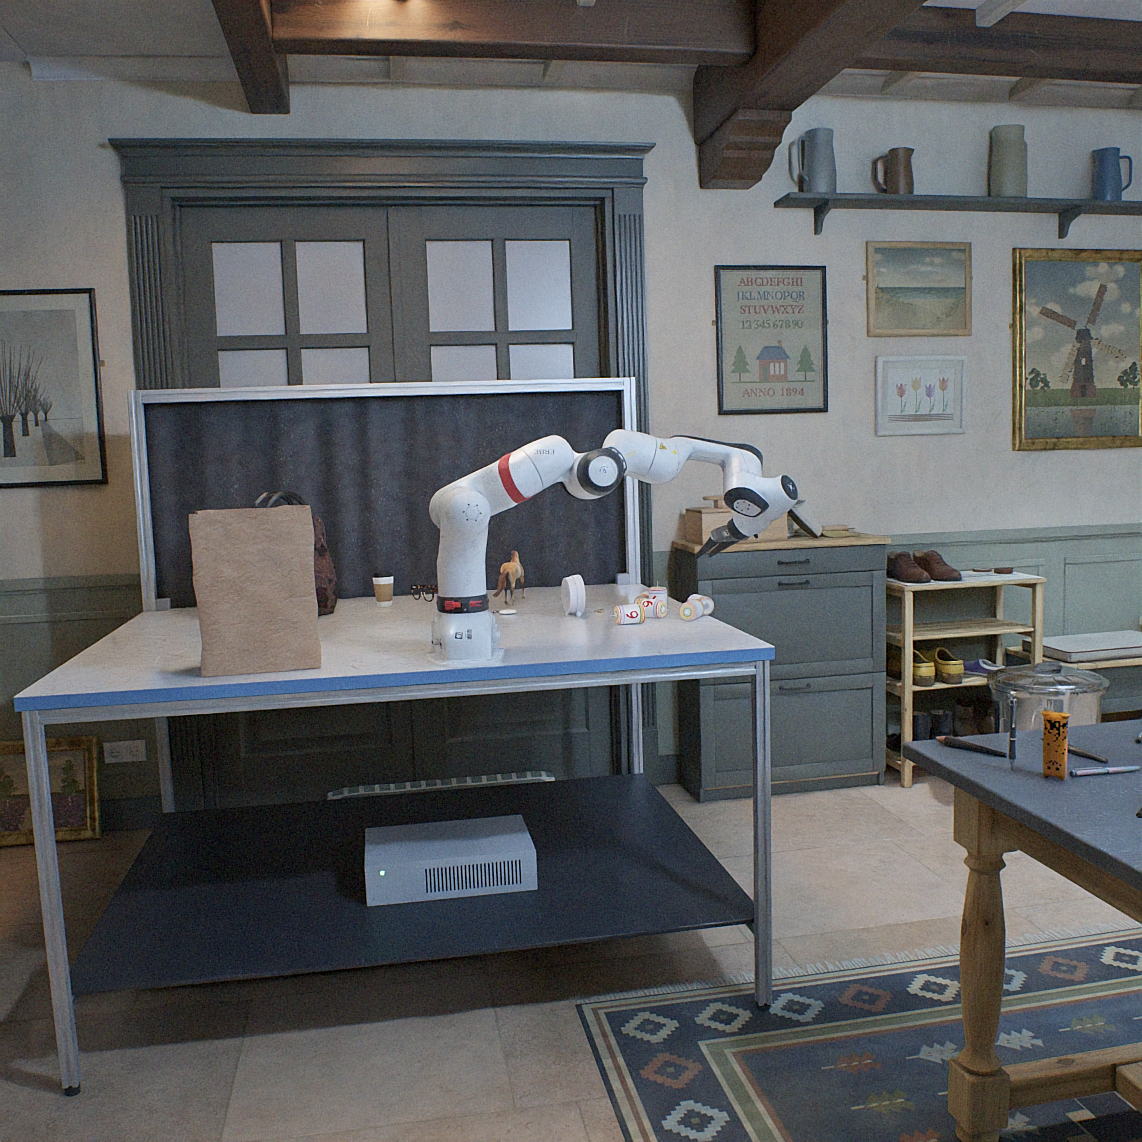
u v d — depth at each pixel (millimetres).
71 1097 2250
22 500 3794
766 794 2469
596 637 2631
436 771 4272
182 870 2945
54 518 3820
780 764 4094
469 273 4118
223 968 2358
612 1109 2169
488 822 2957
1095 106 4364
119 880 3470
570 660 2350
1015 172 4167
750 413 4216
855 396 4309
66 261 3740
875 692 4127
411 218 4041
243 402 3431
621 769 4300
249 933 2535
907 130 4237
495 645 2490
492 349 4162
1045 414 4450
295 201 3917
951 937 2872
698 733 4039
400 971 2799
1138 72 3630
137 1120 2166
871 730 4147
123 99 3719
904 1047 2341
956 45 3498
